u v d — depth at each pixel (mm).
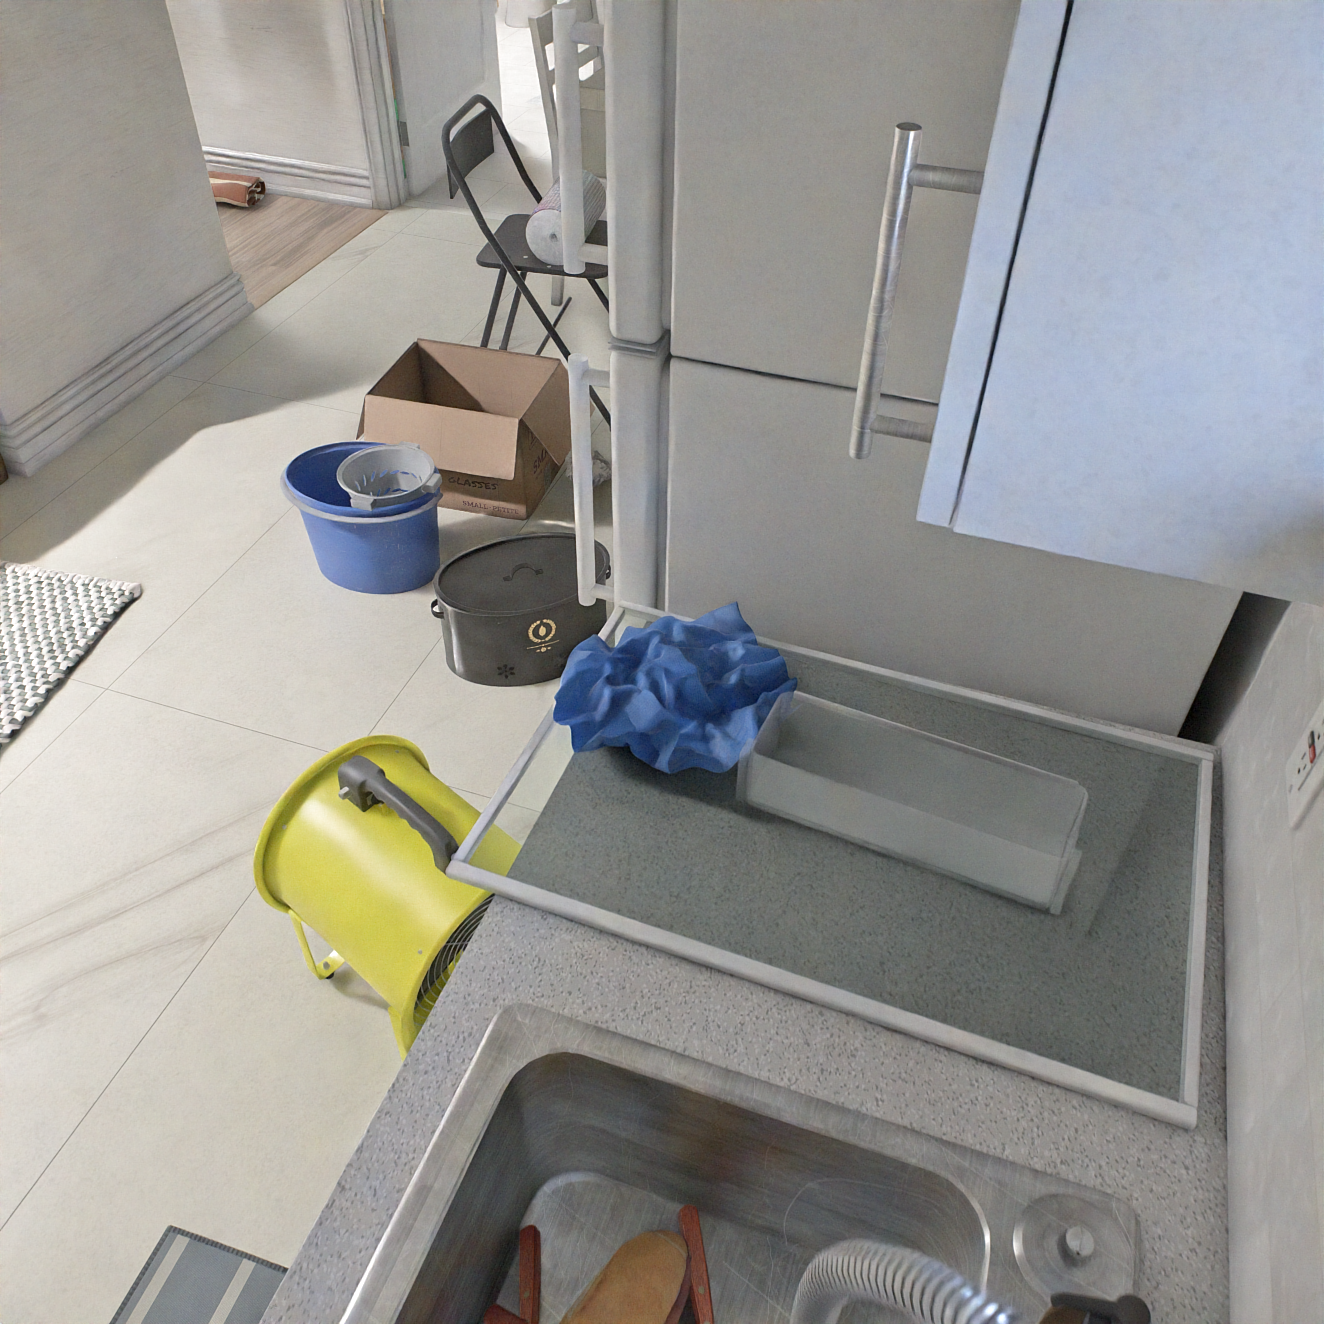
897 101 935
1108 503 558
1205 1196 854
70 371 3222
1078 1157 874
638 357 1174
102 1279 1649
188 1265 1661
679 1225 994
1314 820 867
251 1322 1607
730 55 955
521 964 992
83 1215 1713
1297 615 1038
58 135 3000
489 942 1007
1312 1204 707
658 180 1049
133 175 3273
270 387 3509
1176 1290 806
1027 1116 898
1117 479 548
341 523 2637
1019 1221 832
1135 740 1181
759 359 1126
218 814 2279
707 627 1279
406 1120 889
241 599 2768
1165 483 542
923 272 1018
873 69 926
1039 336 517
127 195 3269
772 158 997
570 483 3150
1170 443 529
